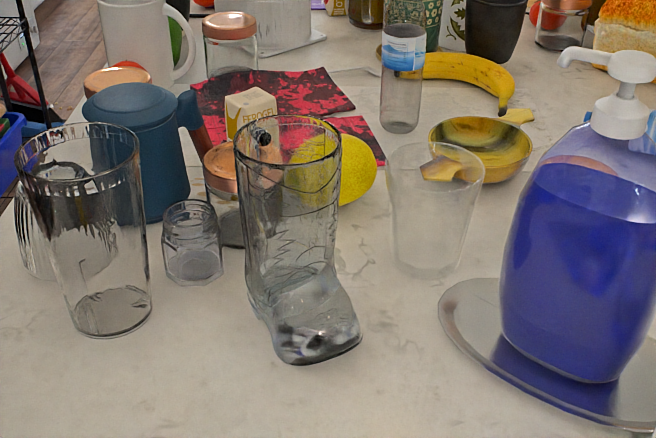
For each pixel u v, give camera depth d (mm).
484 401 537
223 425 517
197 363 567
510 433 513
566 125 899
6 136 2253
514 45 1010
